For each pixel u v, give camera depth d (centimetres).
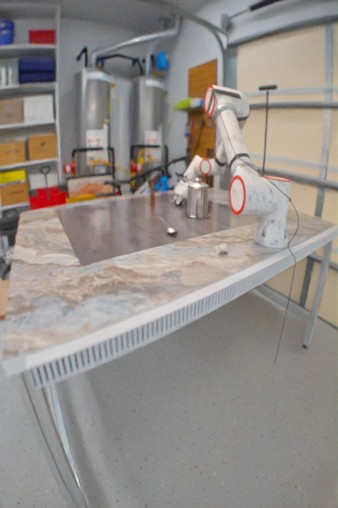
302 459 88.9
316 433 98.9
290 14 157.2
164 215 122.3
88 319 46.5
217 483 85.8
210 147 283.5
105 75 266.8
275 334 172.5
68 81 287.6
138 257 74.6
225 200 168.2
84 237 90.8
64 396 121.6
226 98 90.6
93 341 41.4
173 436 106.5
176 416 116.5
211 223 111.2
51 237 91.1
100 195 225.1
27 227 104.7
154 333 49.3
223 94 91.4
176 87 322.5
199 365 148.5
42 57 237.5
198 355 156.4
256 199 77.6
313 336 166.8
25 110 240.7
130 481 86.5
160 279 62.3
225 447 100.4
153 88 307.8
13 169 275.1
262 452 96.0
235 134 85.9
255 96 208.5
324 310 181.8
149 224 107.2
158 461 95.2
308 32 145.3
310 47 148.2
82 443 99.3
